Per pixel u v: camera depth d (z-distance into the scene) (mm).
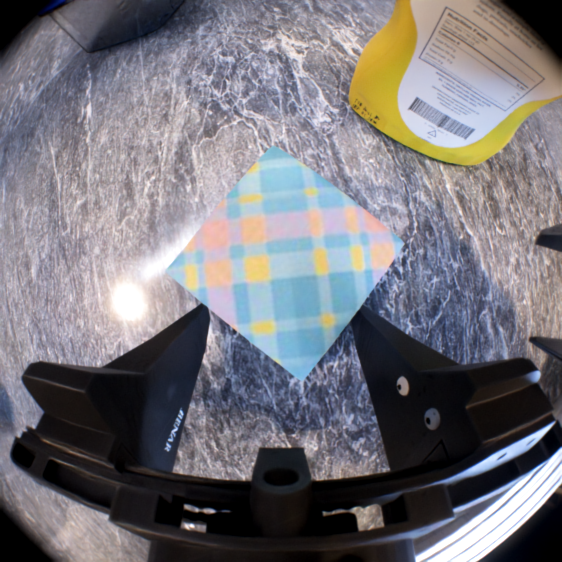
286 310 102
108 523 127
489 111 82
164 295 137
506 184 139
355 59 145
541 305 134
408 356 78
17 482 128
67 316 137
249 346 135
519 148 141
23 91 151
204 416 133
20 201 142
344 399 133
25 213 141
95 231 140
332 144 141
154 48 148
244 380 134
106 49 150
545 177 140
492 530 96
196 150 141
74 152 143
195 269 104
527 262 136
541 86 51
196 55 146
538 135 142
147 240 139
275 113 142
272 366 135
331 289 103
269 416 133
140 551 125
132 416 63
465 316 135
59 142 144
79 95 147
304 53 145
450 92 85
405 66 85
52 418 53
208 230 105
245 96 143
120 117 144
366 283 104
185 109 143
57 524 125
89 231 140
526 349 133
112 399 56
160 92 145
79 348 136
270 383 134
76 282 138
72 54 152
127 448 58
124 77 147
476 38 51
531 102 62
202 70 145
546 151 141
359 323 113
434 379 62
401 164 140
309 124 142
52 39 157
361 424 132
